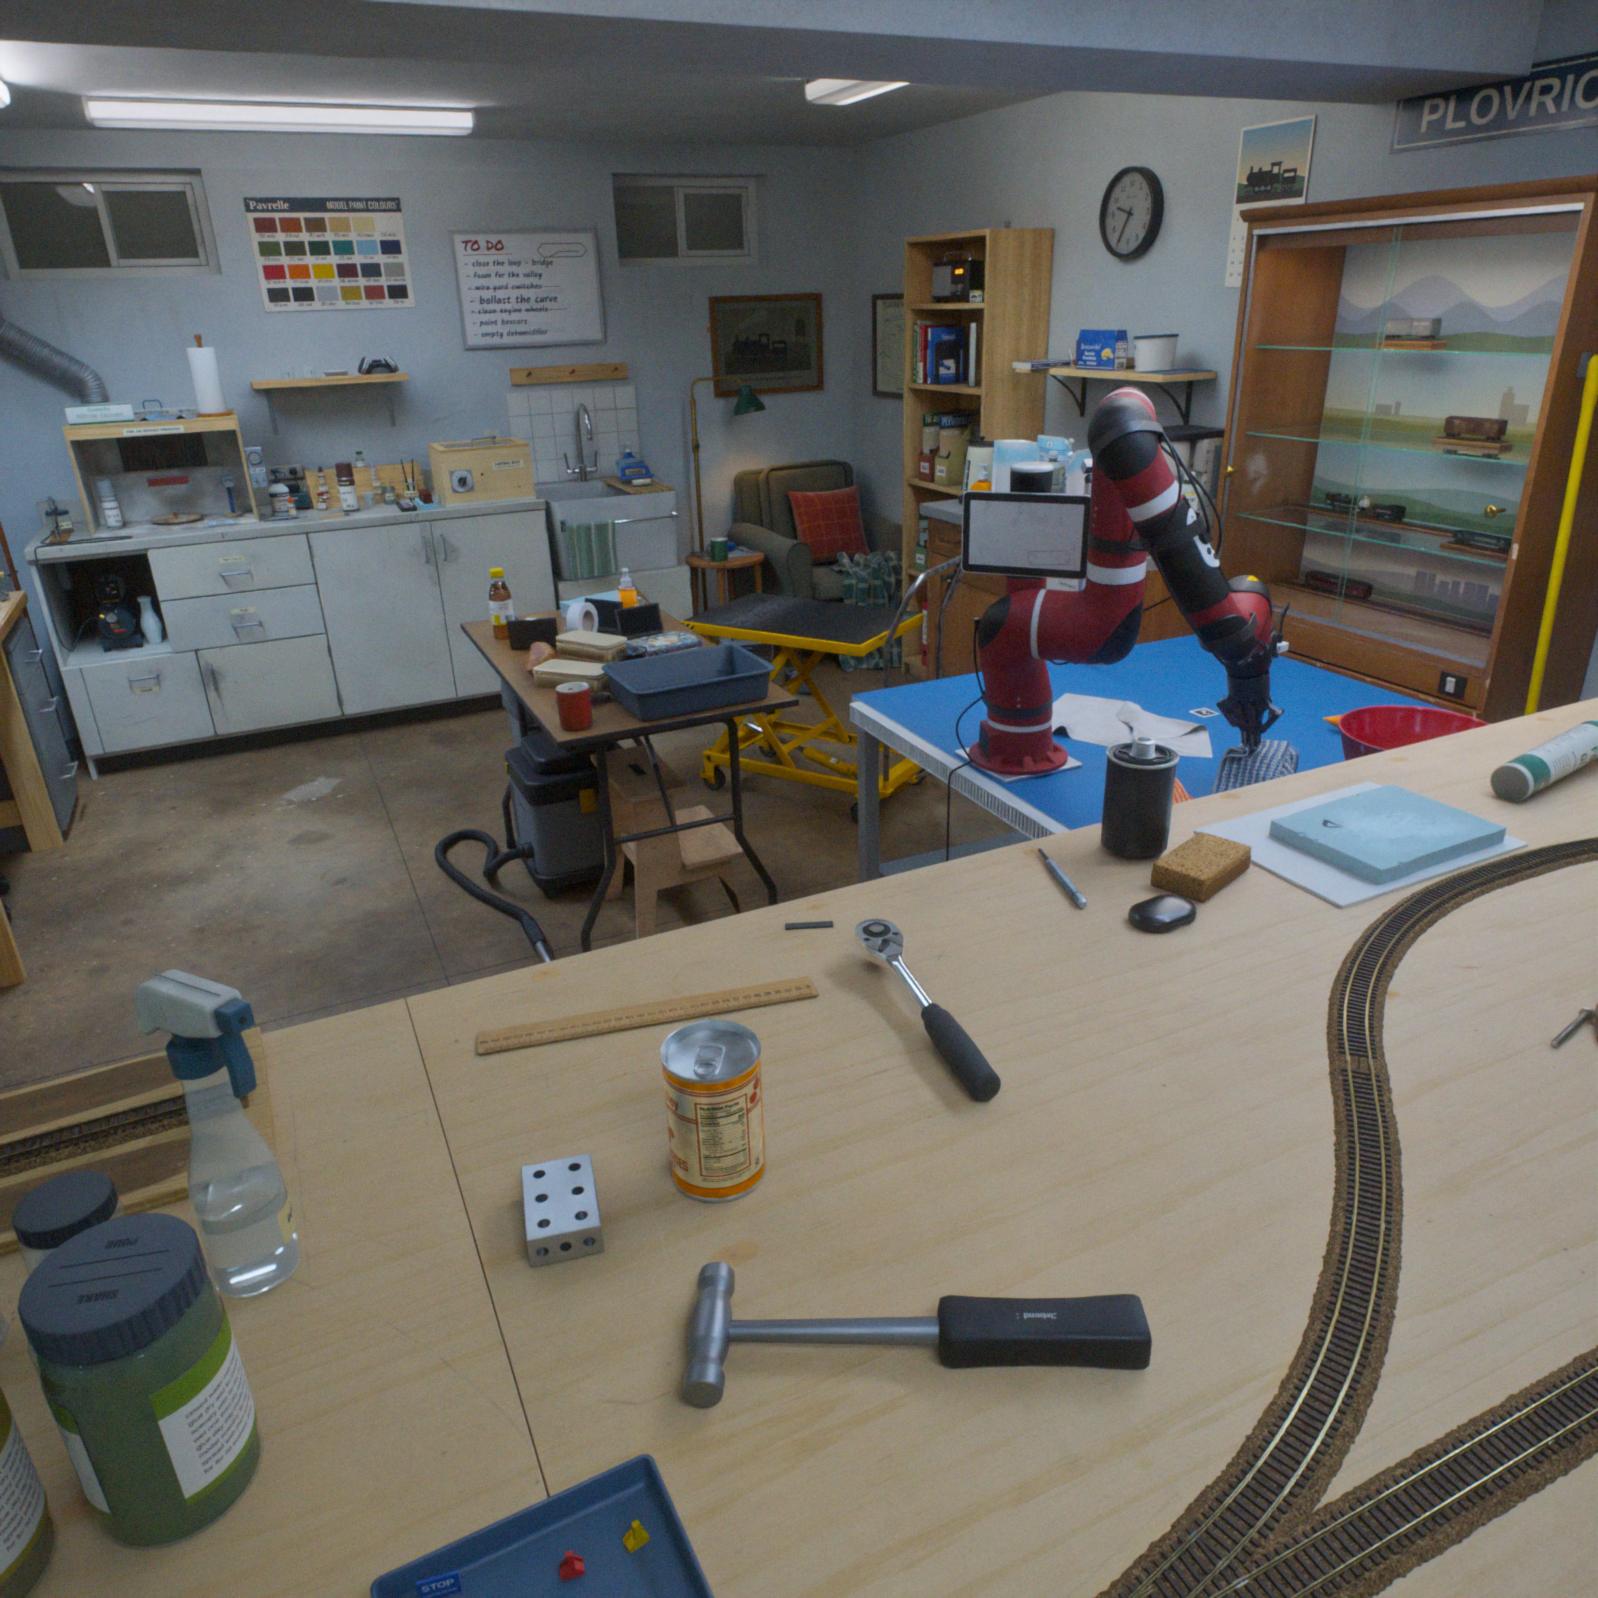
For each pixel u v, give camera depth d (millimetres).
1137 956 1138
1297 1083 951
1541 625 2662
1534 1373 694
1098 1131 904
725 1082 805
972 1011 1060
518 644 3338
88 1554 619
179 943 3332
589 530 4967
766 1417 682
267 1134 912
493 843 3815
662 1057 828
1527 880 1256
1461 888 1227
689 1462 657
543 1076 990
